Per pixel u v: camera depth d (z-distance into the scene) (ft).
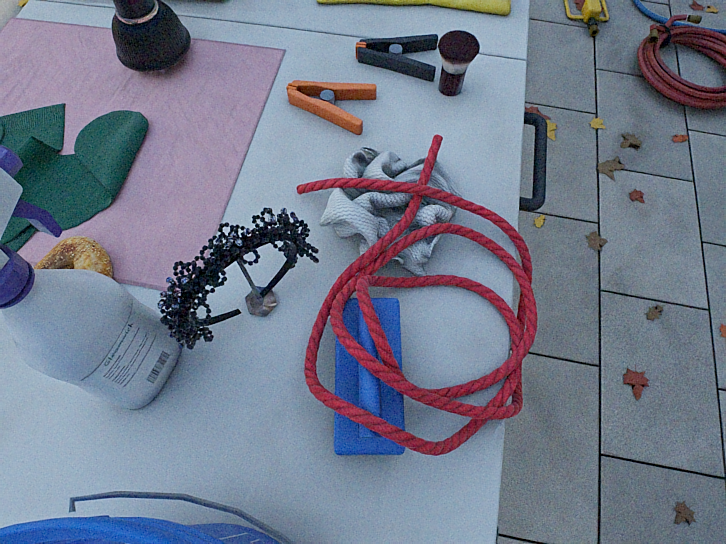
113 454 1.387
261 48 2.108
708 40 5.378
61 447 1.395
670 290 4.228
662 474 3.573
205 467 1.373
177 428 1.420
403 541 1.291
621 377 3.896
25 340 0.977
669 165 4.825
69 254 1.544
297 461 1.380
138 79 2.031
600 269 4.333
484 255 1.667
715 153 4.893
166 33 1.886
